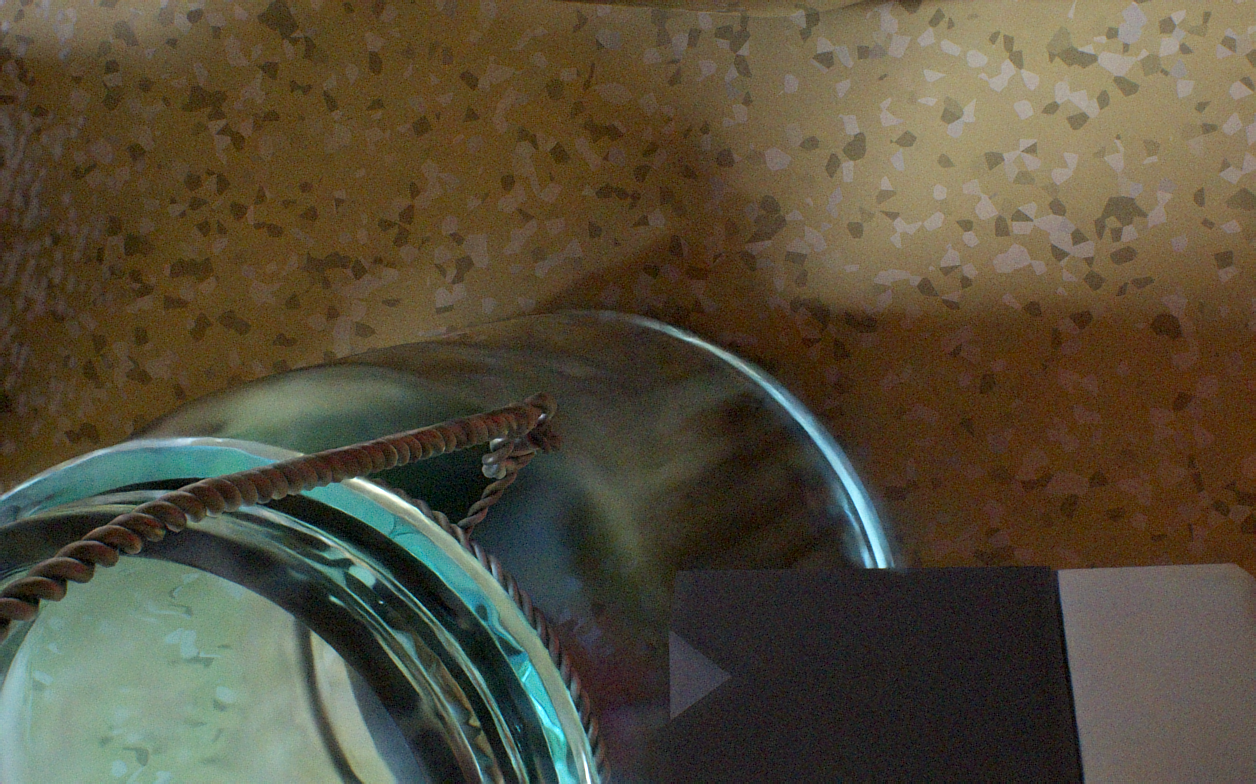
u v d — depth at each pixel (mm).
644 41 362
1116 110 345
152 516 181
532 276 370
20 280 393
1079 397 350
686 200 363
